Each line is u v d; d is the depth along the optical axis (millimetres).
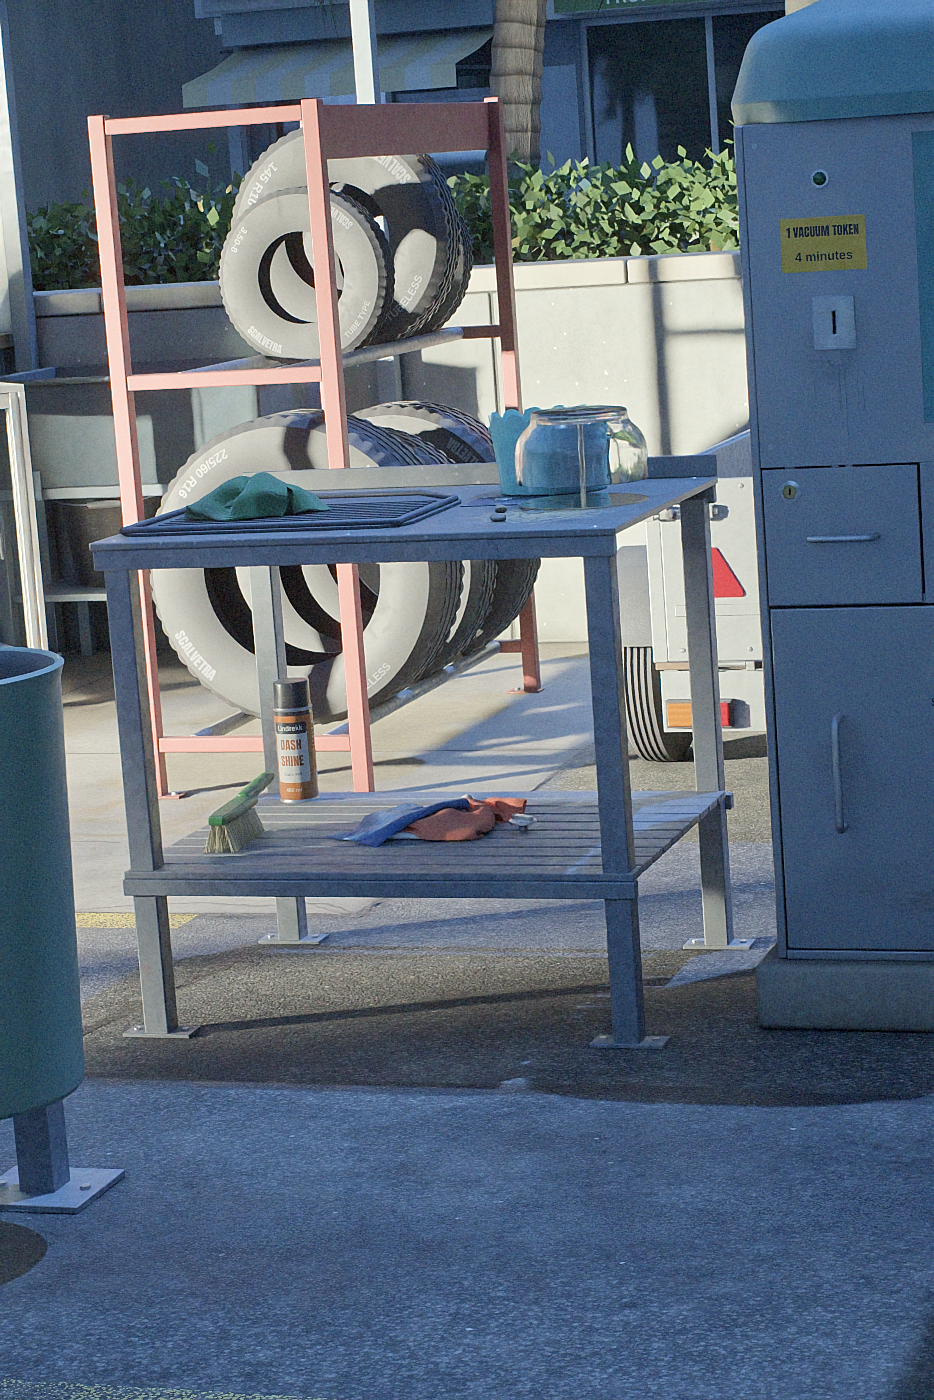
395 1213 3888
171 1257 3798
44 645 7787
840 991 4538
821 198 4368
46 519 8685
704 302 8077
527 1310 3541
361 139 6544
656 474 5004
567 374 8224
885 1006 4521
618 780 4478
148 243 9111
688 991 4829
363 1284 3660
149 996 4772
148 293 8540
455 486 5098
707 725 5008
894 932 4528
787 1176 3936
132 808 4723
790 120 4344
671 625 5973
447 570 6688
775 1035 4559
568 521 4502
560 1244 3748
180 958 5246
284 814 5088
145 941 4757
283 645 5242
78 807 6587
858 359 4393
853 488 4427
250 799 4920
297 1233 3852
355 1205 3941
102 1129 4333
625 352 8166
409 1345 3461
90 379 8031
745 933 5158
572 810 4953
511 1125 4222
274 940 5308
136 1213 3957
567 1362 3380
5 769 3658
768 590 4501
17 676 3659
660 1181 3951
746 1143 4077
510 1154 4099
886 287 4363
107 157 6398
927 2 4305
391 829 4810
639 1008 4543
